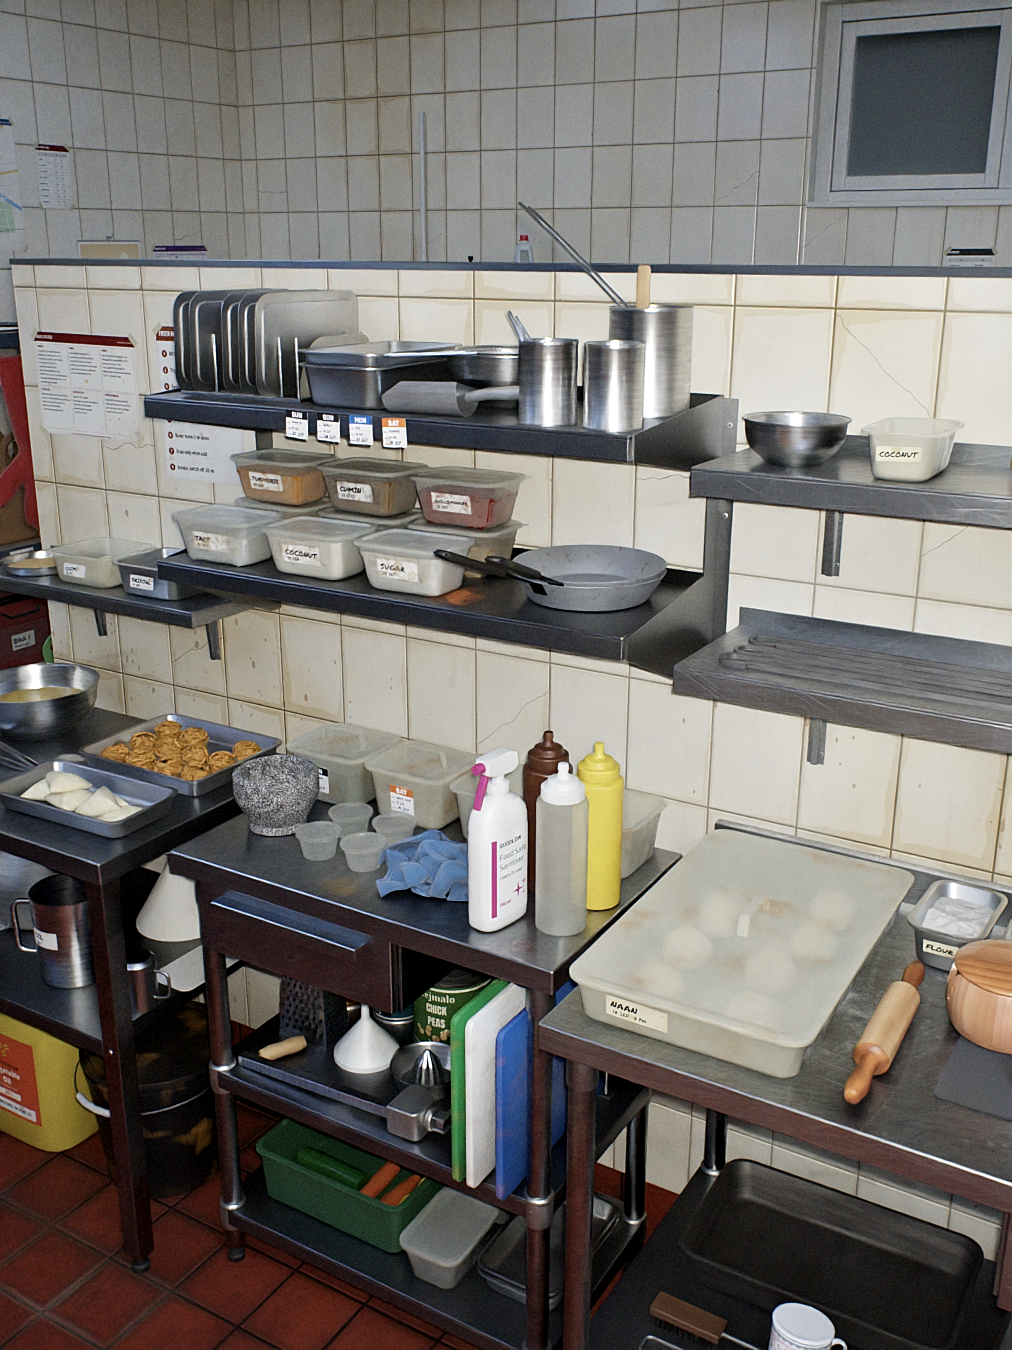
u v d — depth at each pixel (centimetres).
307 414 203.7
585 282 208.5
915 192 414.3
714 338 199.8
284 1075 233.1
